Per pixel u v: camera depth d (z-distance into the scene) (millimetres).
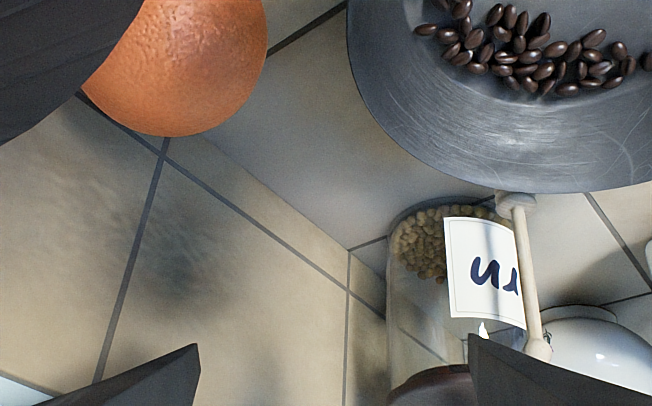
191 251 298
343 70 295
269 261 342
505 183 293
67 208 253
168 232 291
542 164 295
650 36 268
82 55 51
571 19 264
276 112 319
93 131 277
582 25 266
